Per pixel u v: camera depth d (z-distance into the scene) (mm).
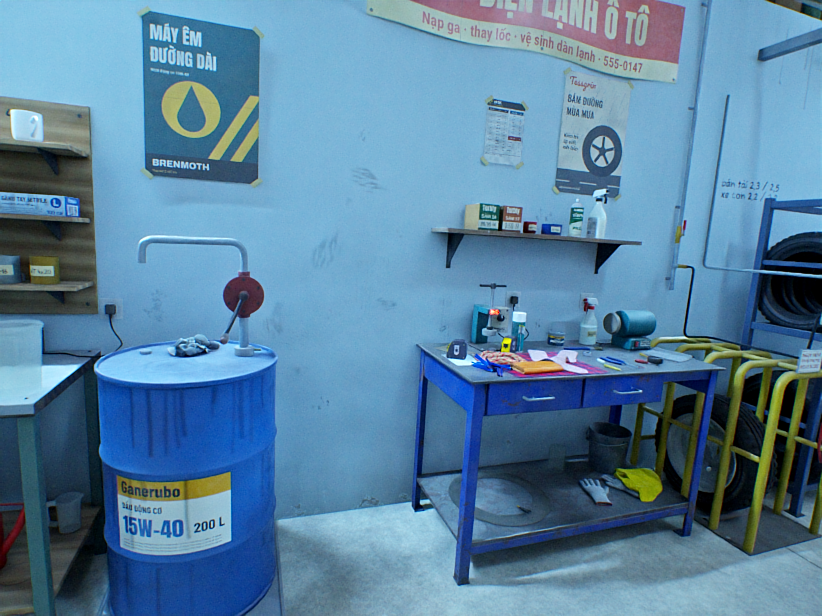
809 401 2473
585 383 1864
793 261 2678
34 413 1247
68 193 1701
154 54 1725
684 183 2626
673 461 2633
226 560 1510
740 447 2251
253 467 1551
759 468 2080
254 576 1618
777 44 2586
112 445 1403
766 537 2249
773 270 2671
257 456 1561
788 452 2404
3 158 1620
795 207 2491
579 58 2306
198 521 1435
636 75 2428
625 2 2339
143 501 1393
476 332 2275
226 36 1792
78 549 1598
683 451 2664
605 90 2387
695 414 2387
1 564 1473
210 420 1407
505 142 2252
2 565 1478
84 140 1690
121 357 1604
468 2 2082
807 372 2034
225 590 1523
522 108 2250
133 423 1359
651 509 2139
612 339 2481
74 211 1647
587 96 2358
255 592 1633
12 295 1695
